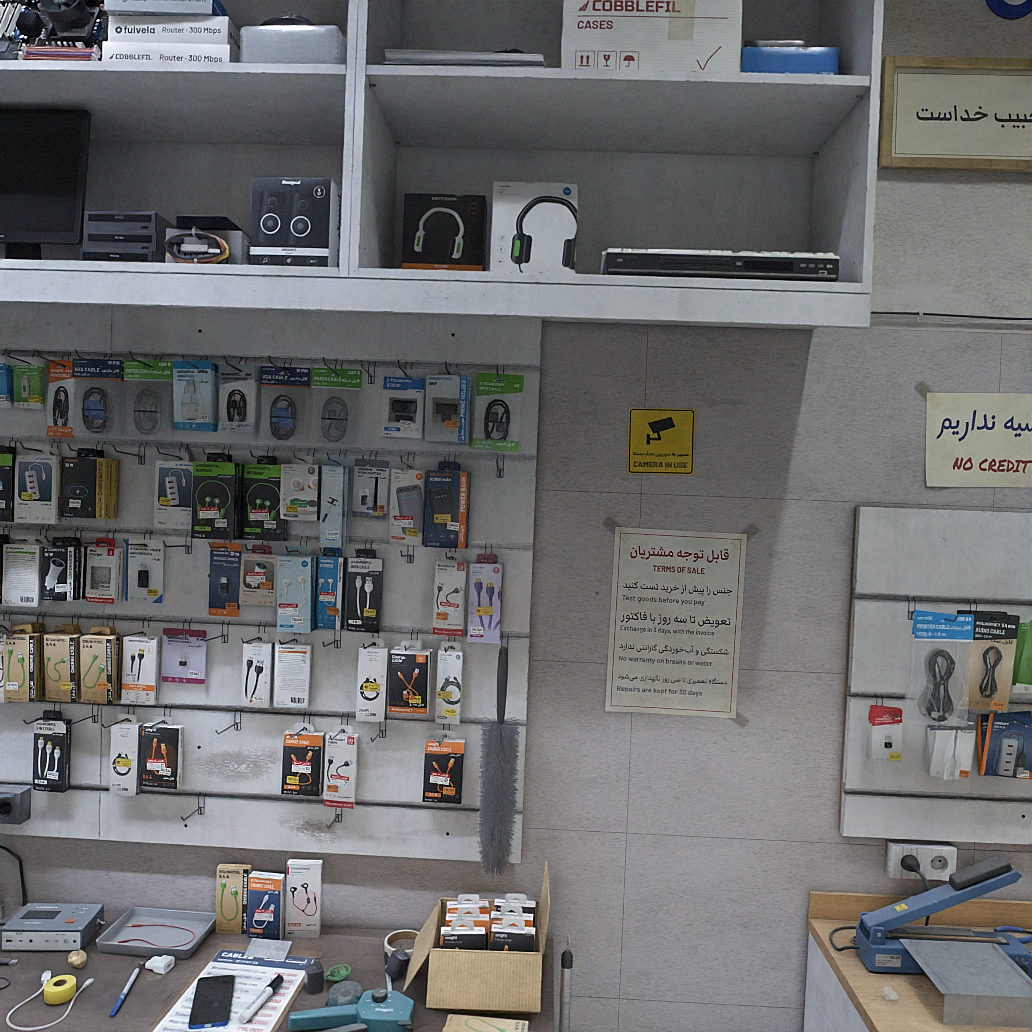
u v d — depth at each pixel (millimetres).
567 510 1832
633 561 1828
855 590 1786
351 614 1792
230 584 1822
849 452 1808
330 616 1788
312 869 1805
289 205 1595
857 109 1529
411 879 1865
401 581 1819
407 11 1808
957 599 1793
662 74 1480
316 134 1764
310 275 1509
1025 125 1771
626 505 1828
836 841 1829
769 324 1490
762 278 1494
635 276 1489
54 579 1768
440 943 1587
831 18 1698
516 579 1810
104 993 1578
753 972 1843
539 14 1798
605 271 1513
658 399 1819
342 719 1830
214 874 1881
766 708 1828
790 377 1808
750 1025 1846
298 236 1595
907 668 1784
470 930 1602
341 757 1803
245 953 1726
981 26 1779
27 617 1850
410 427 1754
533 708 1846
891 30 1786
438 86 1535
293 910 1805
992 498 1800
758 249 1794
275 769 1839
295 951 1747
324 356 1813
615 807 1845
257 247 1600
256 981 1634
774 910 1838
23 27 1600
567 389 1826
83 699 1798
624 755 1841
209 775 1845
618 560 1830
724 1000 1847
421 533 1781
